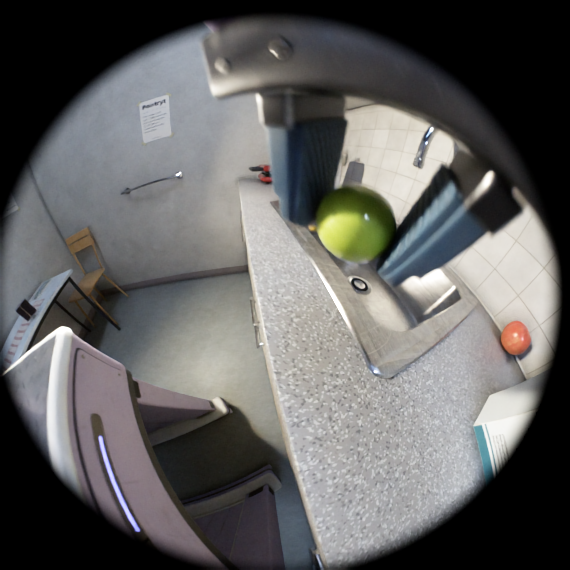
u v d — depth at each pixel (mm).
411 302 382
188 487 366
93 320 986
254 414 751
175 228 1037
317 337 145
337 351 136
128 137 392
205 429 650
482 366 98
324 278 199
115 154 428
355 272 496
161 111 363
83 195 478
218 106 461
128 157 494
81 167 329
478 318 166
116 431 75
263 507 211
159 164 634
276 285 190
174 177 701
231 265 1474
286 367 125
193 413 431
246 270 1565
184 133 538
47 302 286
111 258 978
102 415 72
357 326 150
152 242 1049
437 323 156
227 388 845
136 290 1322
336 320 160
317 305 172
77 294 669
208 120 520
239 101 463
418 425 77
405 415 87
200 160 717
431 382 104
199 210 993
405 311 390
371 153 457
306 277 203
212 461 519
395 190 430
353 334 147
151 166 619
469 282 236
